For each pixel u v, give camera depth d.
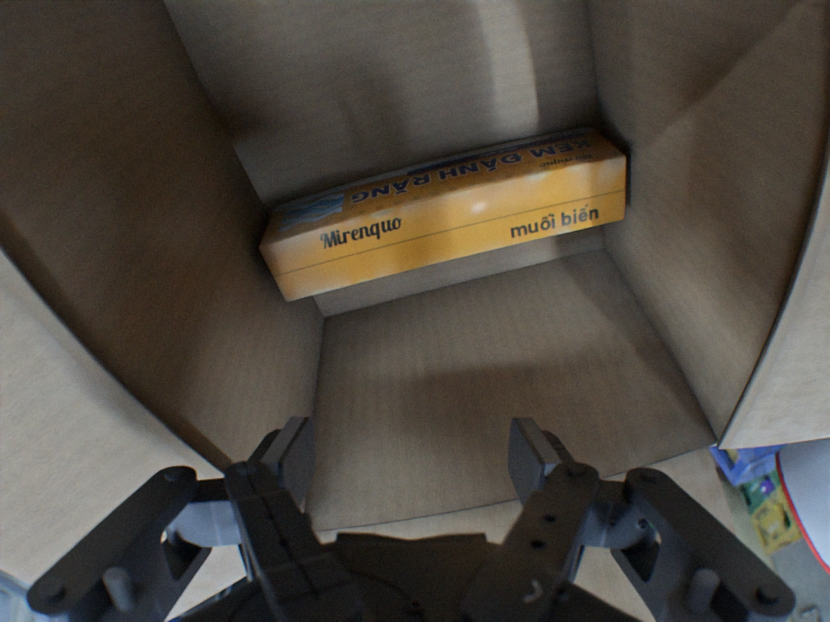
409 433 0.221
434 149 0.231
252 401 0.186
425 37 0.190
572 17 0.183
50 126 0.096
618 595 0.147
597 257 0.277
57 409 0.099
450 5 0.179
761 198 0.108
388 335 0.278
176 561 0.090
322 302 0.300
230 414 0.166
